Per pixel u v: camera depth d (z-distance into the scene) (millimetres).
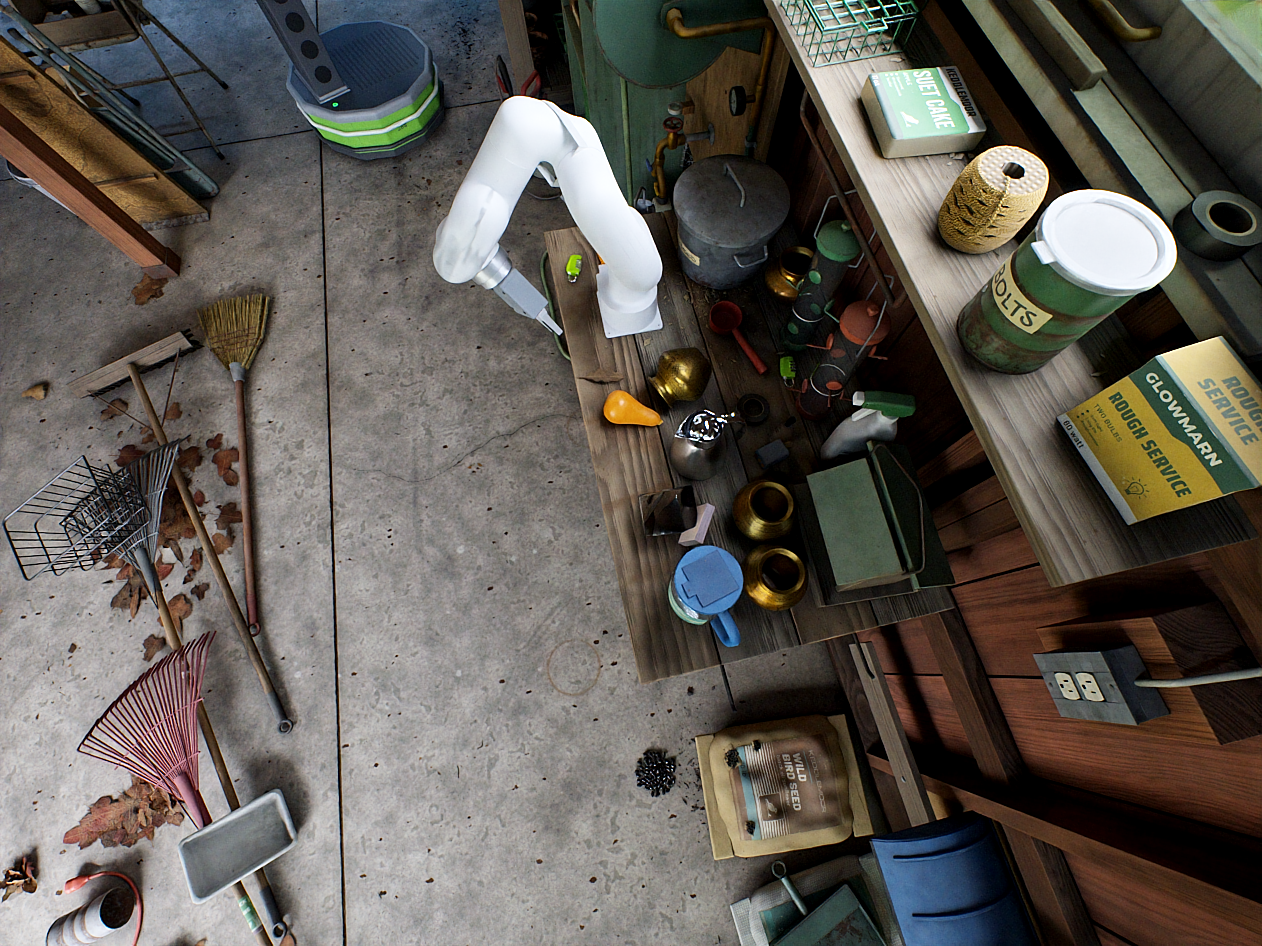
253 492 1959
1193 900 657
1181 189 504
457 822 1595
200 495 1955
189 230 2390
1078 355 575
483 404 2079
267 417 2065
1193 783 722
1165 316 548
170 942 1499
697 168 1153
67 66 2391
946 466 948
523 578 1844
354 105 2287
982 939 1039
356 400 2088
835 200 1227
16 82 1706
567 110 2640
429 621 1797
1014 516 812
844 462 1057
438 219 2403
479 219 807
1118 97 548
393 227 2389
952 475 977
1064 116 548
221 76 2741
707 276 1225
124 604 1816
